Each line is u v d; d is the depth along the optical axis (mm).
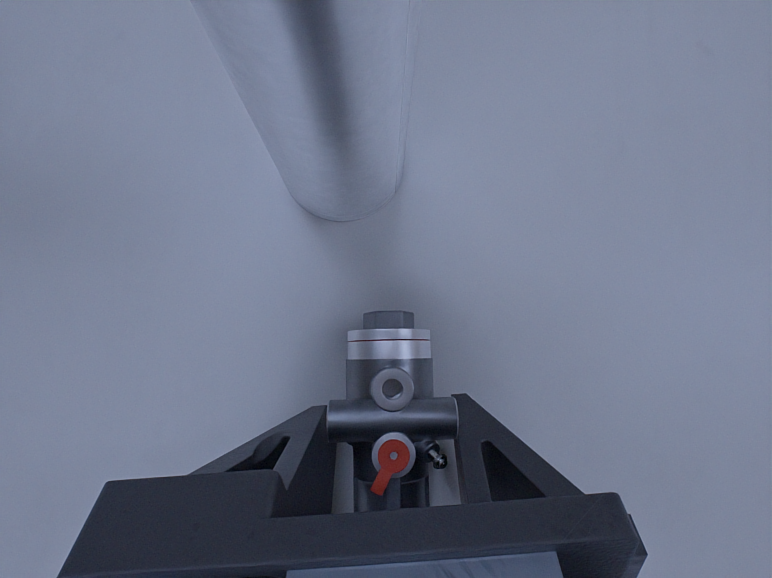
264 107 89
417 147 156
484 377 144
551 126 159
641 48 165
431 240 151
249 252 148
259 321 145
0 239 146
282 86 79
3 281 144
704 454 143
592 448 142
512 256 151
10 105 154
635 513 139
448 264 150
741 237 155
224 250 148
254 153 154
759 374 147
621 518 68
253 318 145
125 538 73
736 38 167
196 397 140
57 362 141
